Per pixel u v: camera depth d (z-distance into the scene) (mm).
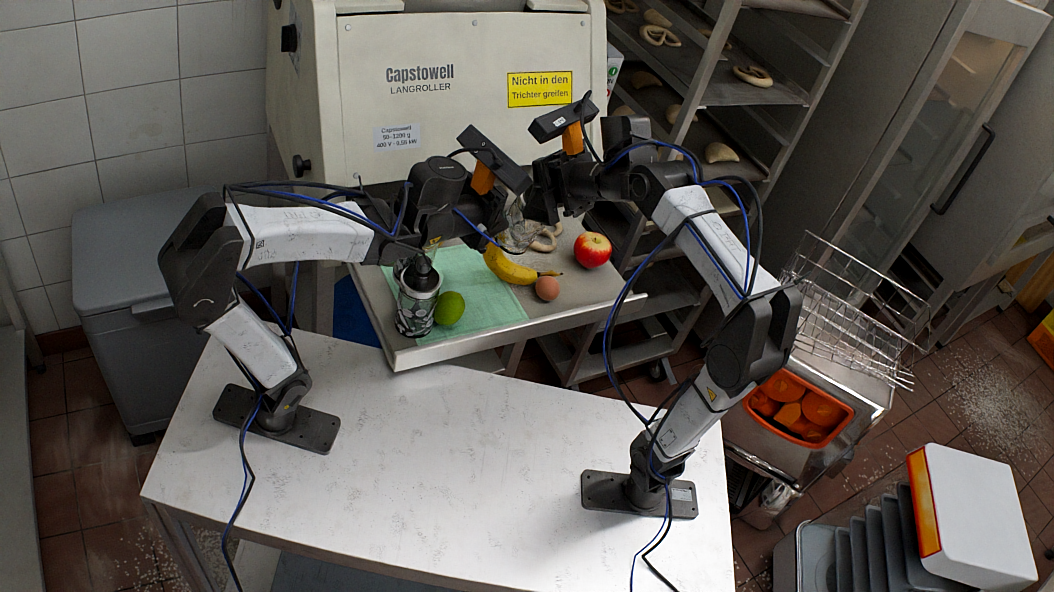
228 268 697
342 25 1080
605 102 1390
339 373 1118
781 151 1745
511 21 1233
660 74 1506
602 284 1365
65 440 1685
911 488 1485
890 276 2509
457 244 1348
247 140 1725
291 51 1198
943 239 2188
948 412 2658
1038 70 1720
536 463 1089
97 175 1549
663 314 2652
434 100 1209
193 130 1616
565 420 1162
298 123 1267
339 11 1080
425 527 968
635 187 878
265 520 909
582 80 1352
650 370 2398
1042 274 3330
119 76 1396
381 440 1051
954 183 2102
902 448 2446
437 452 1061
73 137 1435
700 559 1028
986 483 1484
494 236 1049
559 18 1281
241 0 1429
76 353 1890
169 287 703
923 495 1440
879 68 1596
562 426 1152
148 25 1348
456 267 1300
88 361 1886
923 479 1466
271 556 1515
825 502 2188
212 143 1675
